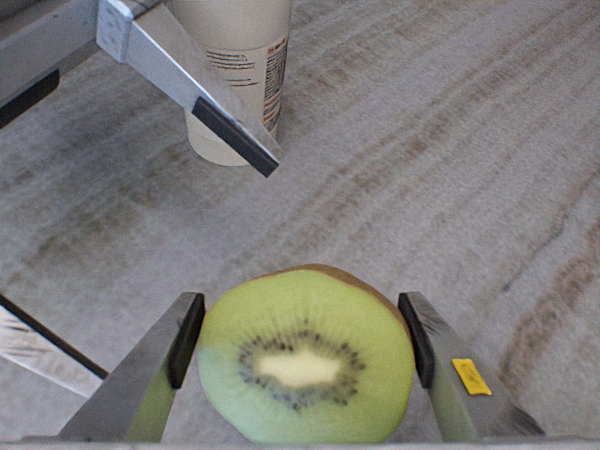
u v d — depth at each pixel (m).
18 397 0.160
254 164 0.141
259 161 0.138
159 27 0.127
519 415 0.081
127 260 0.195
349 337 0.109
